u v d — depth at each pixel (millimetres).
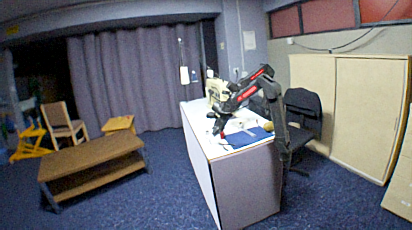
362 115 1266
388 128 1020
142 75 2763
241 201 944
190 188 1503
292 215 1050
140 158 1799
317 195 1197
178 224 1049
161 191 1443
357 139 1310
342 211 943
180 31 2908
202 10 2538
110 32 2552
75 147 1449
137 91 2814
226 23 2596
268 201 1039
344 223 827
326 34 1751
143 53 2712
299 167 1651
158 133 2860
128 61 2660
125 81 2616
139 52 2709
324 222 900
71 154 1296
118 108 2597
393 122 980
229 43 2640
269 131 1070
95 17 1948
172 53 3018
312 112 1502
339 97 1507
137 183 1535
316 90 1773
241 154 906
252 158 939
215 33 3077
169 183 1574
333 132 1592
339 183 1259
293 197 1244
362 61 1236
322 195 1180
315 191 1251
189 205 1270
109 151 1455
